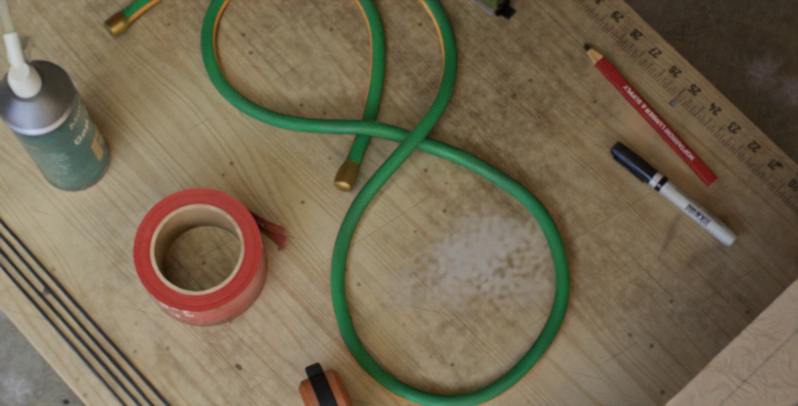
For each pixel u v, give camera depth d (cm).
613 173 155.8
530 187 155.6
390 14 160.6
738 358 141.4
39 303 153.1
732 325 151.6
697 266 153.2
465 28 160.1
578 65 158.9
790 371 141.3
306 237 154.5
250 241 148.3
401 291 153.0
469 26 160.2
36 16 161.1
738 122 157.0
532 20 160.2
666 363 150.7
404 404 150.0
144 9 160.0
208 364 151.3
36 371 232.8
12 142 157.6
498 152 156.6
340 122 154.7
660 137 156.7
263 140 157.2
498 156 156.4
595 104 157.7
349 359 151.3
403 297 152.8
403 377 150.7
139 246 148.3
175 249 154.4
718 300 152.3
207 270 153.8
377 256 153.9
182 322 152.1
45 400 231.6
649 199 155.1
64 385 232.2
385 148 156.8
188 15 160.9
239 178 156.2
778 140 240.6
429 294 152.8
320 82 158.8
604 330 151.7
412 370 150.9
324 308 152.6
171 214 149.0
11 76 135.5
